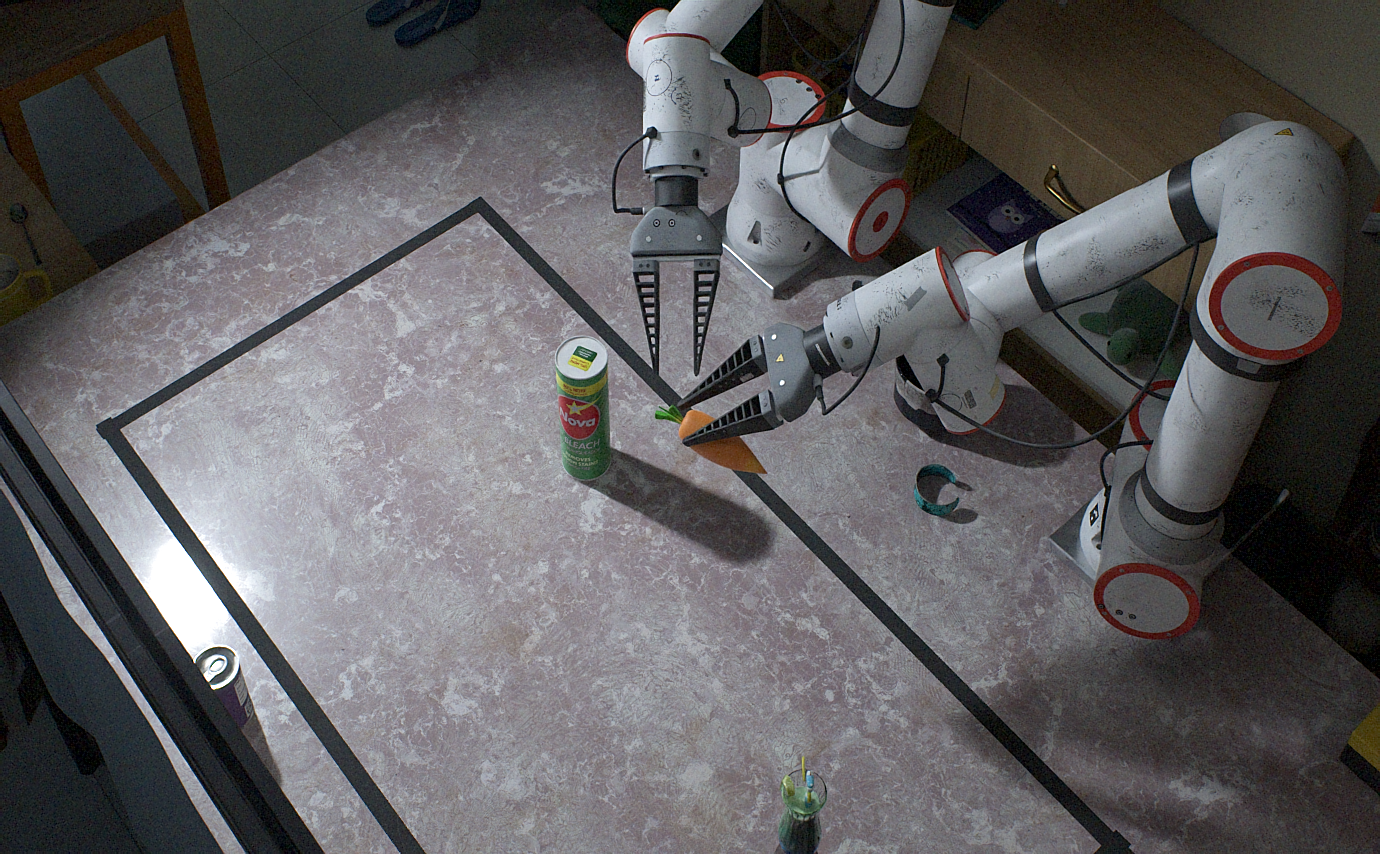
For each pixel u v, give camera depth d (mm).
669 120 1832
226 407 2178
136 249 3372
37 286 2516
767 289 2309
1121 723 1899
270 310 2287
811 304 2306
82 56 2895
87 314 2279
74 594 1993
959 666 1944
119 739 1410
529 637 1962
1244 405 1581
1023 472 2125
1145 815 1828
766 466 2127
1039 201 3021
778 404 1761
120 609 1300
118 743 1431
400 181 2453
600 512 2078
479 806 1826
